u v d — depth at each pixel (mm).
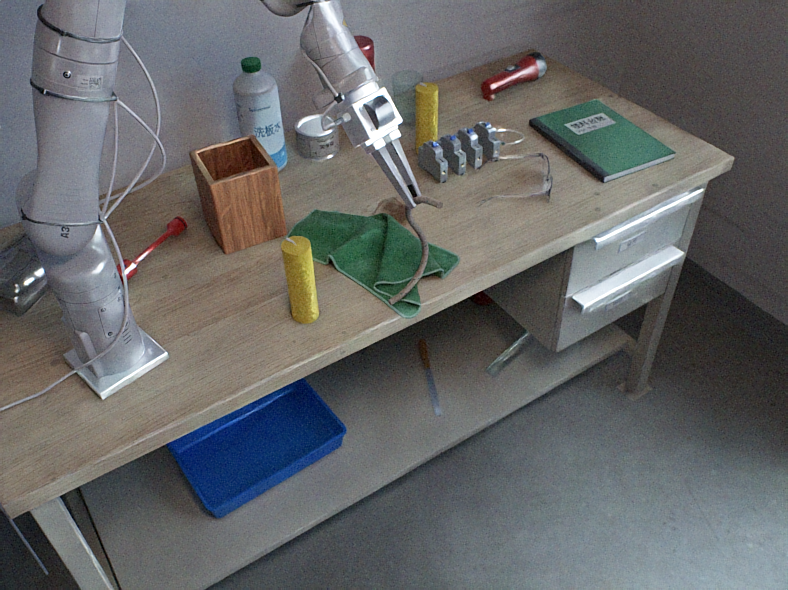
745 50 1946
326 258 1369
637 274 1682
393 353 2039
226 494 1726
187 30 1492
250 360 1217
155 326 1278
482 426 1866
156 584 1576
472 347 2049
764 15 1865
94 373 1171
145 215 1507
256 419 1880
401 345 2060
